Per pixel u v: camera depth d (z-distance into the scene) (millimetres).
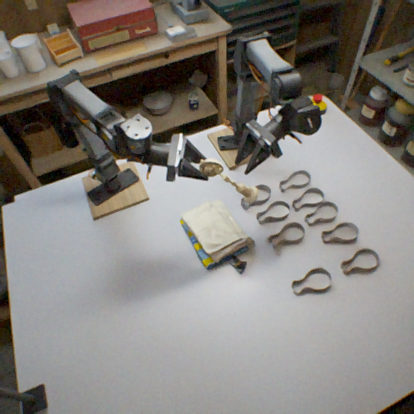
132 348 901
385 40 2259
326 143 1330
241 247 1062
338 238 1053
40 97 1660
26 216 1189
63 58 1637
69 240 1119
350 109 2471
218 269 1029
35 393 833
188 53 1842
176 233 1115
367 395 804
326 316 925
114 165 1109
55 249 1101
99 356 892
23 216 1190
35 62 1596
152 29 1757
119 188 1202
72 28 1897
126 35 1719
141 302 978
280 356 870
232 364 864
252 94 1094
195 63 2411
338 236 1075
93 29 1628
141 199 1187
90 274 1040
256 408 801
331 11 2506
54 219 1175
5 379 1507
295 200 1148
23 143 2368
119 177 1242
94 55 1693
